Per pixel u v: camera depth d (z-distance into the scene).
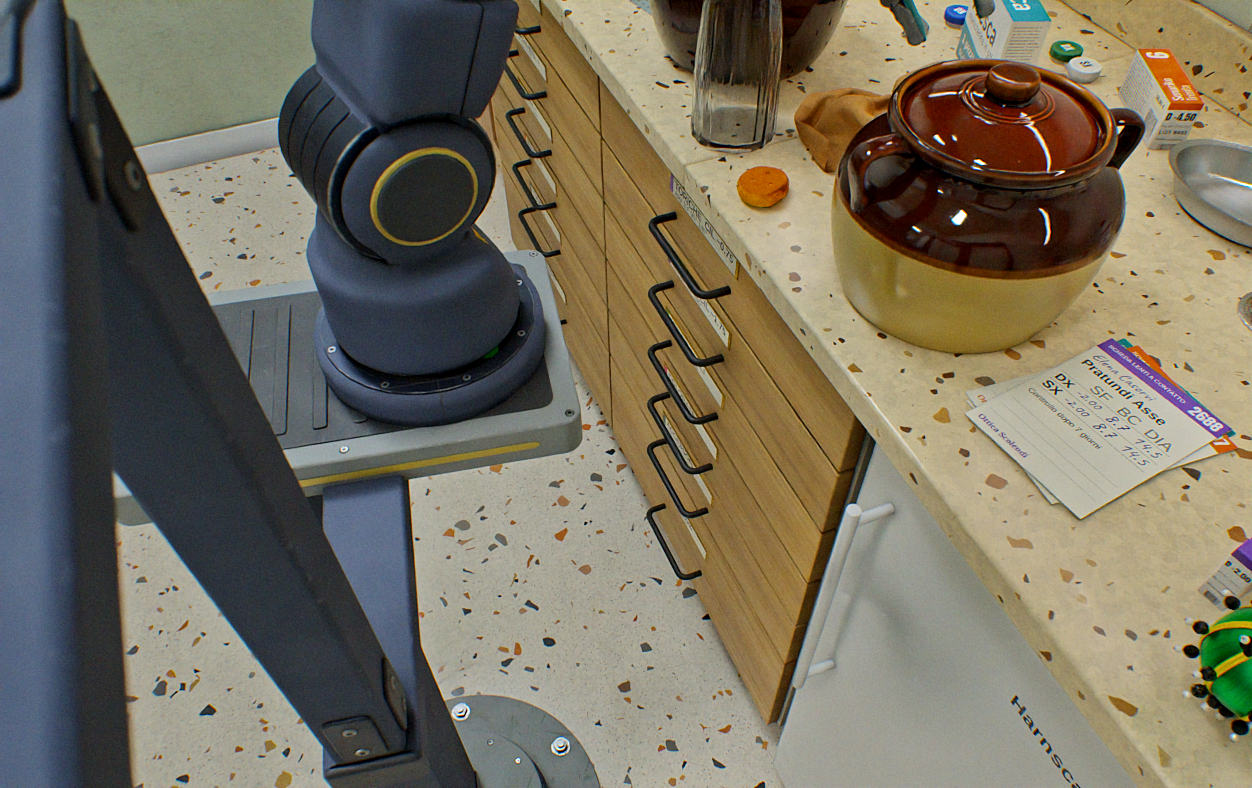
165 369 0.219
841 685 0.964
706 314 0.997
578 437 0.542
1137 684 0.536
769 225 0.811
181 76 2.181
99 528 0.111
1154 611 0.566
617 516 1.642
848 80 0.967
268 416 0.527
